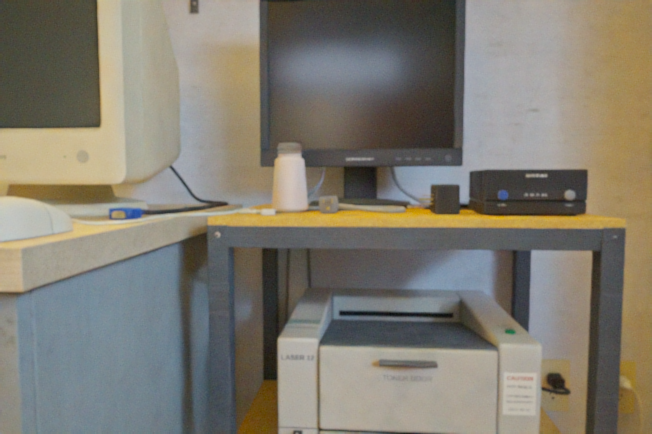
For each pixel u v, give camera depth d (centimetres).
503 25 105.1
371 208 79.0
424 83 92.1
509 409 70.6
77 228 53.3
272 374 109.3
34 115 64.6
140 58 67.7
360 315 99.1
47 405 45.0
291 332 75.4
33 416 43.5
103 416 54.7
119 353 58.2
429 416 70.9
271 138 95.1
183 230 72.9
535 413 70.4
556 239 66.6
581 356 108.8
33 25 63.6
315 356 72.3
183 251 78.5
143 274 64.4
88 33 63.3
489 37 105.5
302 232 69.2
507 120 106.4
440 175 108.3
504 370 70.3
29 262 39.5
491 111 106.5
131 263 61.1
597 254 67.4
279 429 73.6
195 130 111.8
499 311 87.4
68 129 64.3
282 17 93.2
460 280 109.6
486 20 105.3
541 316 108.8
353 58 92.7
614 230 65.9
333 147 94.3
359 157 93.5
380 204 88.6
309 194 99.6
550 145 106.1
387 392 71.1
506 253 108.4
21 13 63.6
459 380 70.2
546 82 105.2
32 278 39.9
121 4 62.4
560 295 108.2
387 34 91.9
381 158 93.2
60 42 63.6
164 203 113.6
